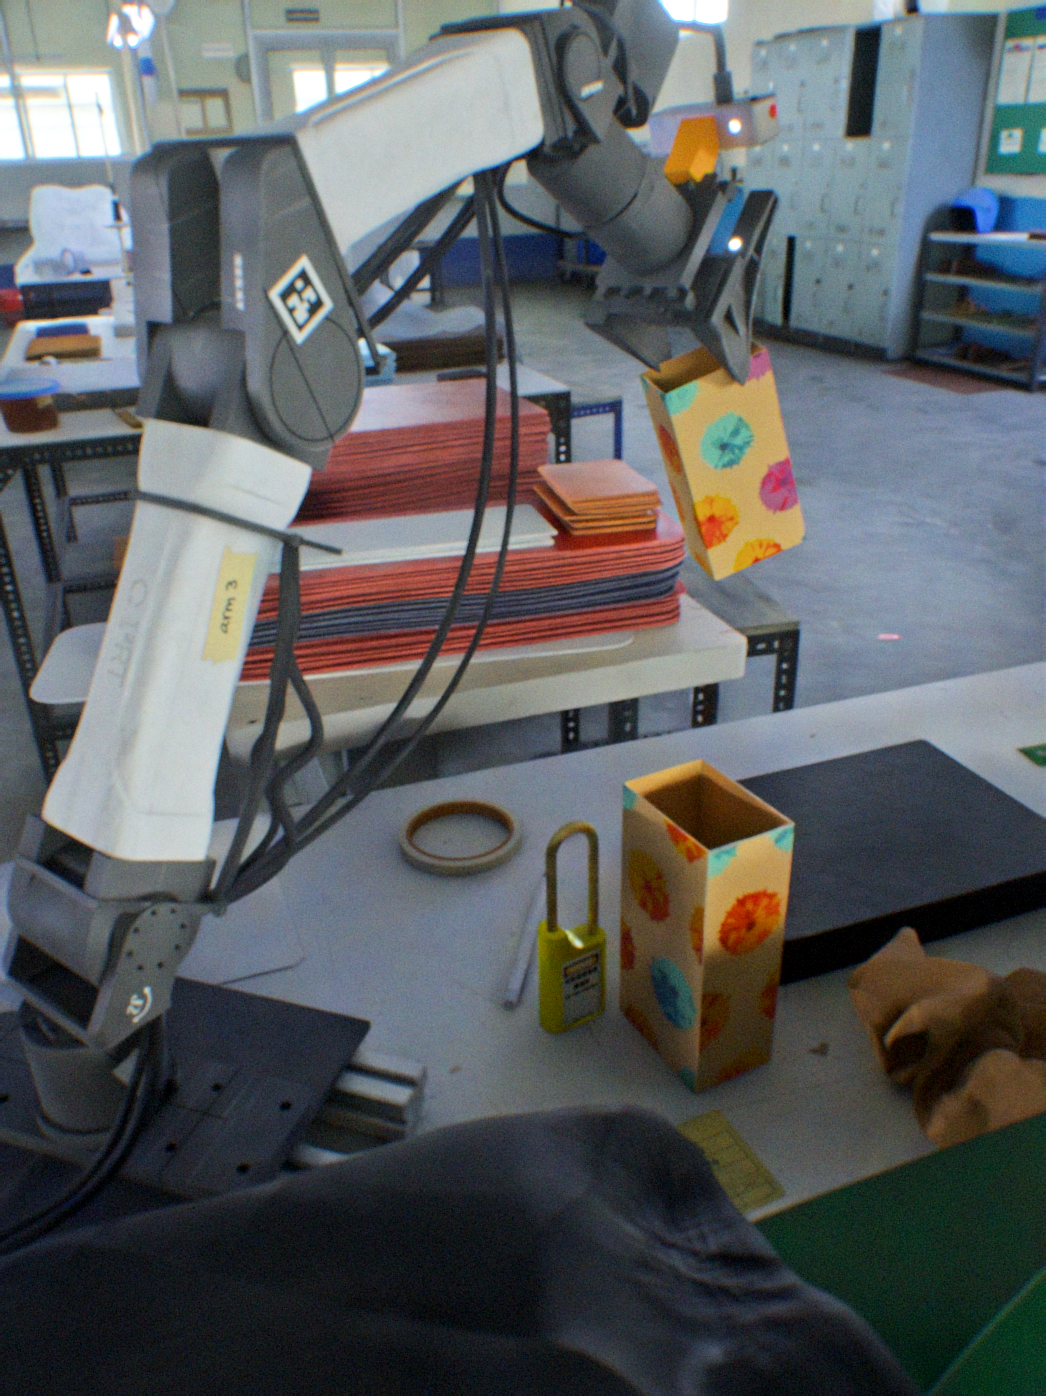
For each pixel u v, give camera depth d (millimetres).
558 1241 328
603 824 865
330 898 790
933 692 1051
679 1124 598
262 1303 322
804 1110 605
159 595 500
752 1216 547
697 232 714
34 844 521
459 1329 312
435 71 541
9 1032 610
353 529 1191
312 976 716
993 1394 299
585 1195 354
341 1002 693
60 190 6210
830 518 4013
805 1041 651
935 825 782
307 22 9712
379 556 1132
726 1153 580
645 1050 649
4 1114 557
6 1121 553
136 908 503
